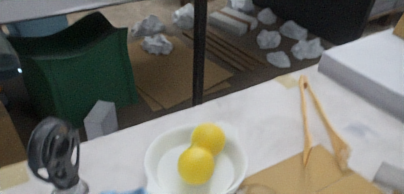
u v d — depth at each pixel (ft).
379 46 2.893
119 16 10.391
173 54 7.203
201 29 4.693
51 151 1.543
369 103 2.587
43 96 4.801
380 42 2.944
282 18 8.884
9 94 5.973
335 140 2.138
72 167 1.729
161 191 1.735
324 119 2.296
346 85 2.718
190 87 6.332
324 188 1.955
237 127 2.326
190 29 8.183
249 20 8.216
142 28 7.727
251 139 2.242
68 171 1.701
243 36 8.028
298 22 8.525
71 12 3.577
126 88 5.643
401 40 2.973
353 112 2.500
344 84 2.731
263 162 2.091
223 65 7.041
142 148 2.137
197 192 1.870
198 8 4.499
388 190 1.979
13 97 5.918
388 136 2.320
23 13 3.328
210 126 1.961
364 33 10.126
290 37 8.041
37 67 4.491
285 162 2.090
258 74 6.835
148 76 6.546
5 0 3.212
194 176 1.783
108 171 1.987
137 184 1.923
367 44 2.916
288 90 2.681
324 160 2.119
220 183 1.924
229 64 7.025
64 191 1.751
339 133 2.323
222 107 2.487
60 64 4.644
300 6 8.321
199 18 4.570
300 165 2.078
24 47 4.730
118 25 9.958
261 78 6.730
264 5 9.229
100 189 1.890
